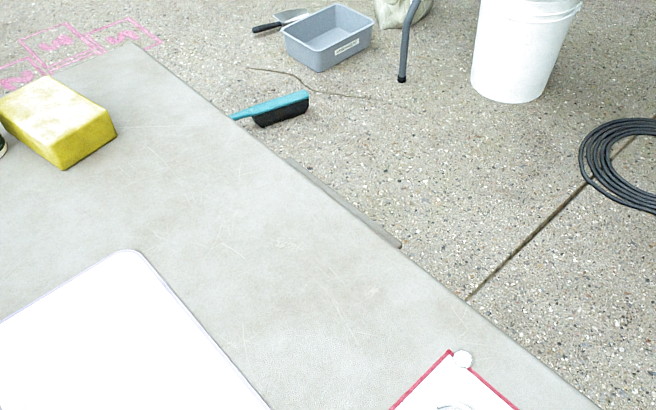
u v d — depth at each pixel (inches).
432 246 51.81
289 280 24.17
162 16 85.04
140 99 34.05
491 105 66.97
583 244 51.52
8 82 73.22
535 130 63.42
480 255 50.92
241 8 86.23
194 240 25.92
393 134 63.56
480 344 21.76
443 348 21.68
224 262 24.96
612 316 46.07
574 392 20.32
